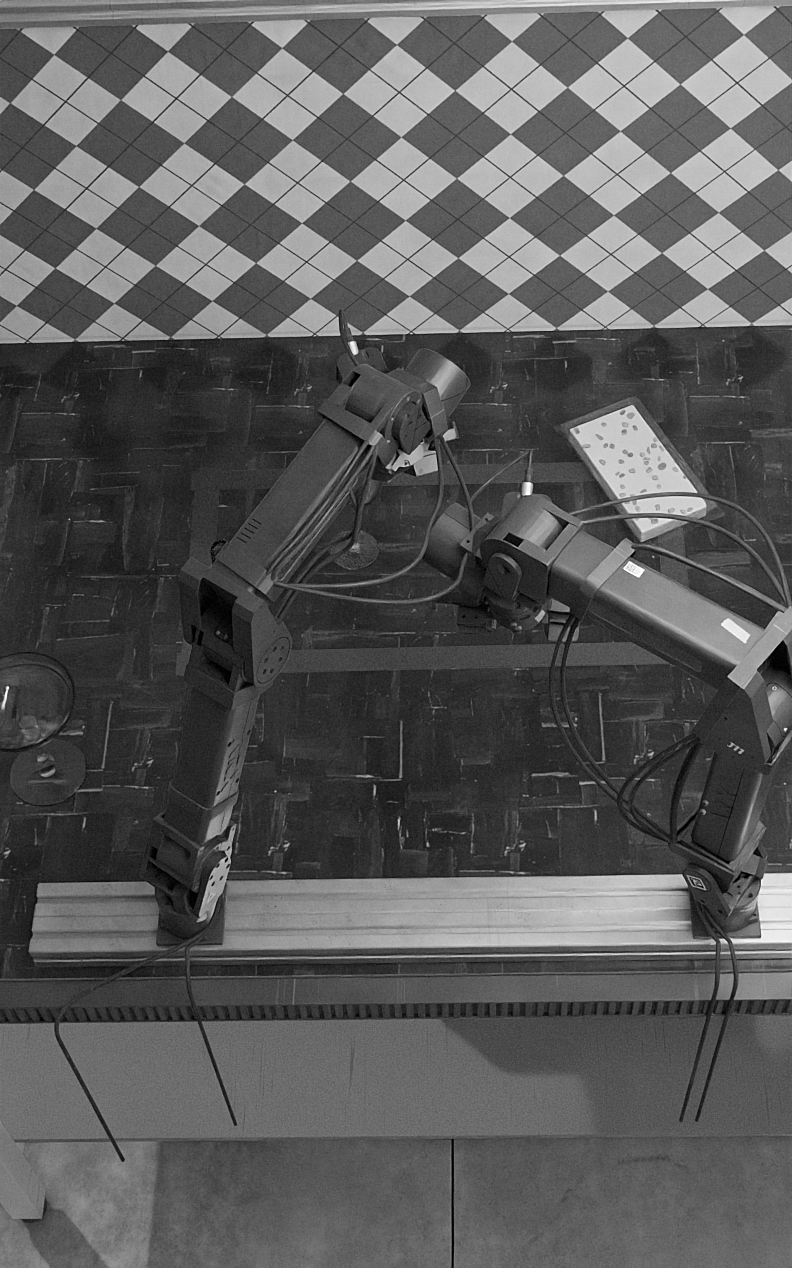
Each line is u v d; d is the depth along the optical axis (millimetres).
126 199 2168
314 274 2270
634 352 2324
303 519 1556
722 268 2259
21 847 1927
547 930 1810
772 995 1799
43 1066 2490
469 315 2330
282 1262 2549
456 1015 1837
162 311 2326
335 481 1569
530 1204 2584
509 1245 2551
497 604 1583
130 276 2275
